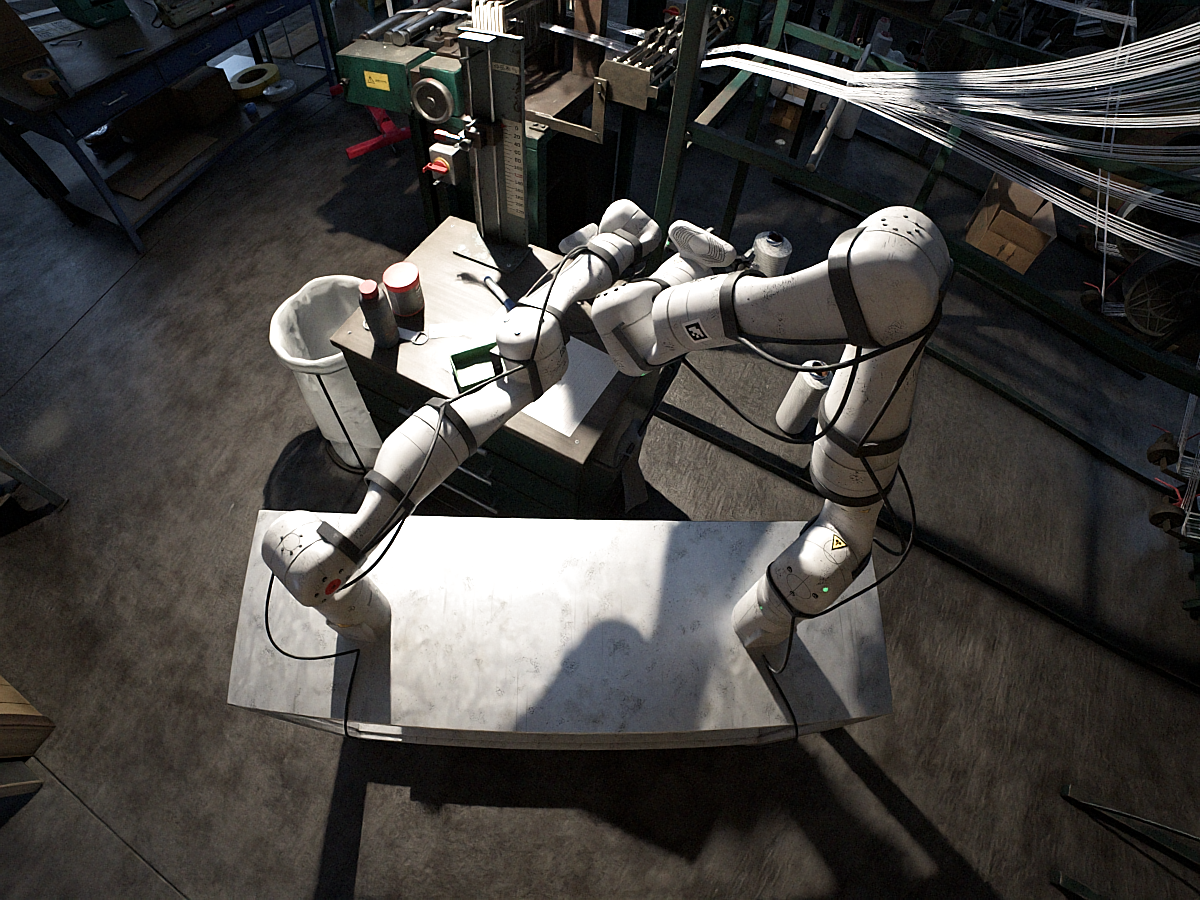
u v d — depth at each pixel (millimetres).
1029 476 2112
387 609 970
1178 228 2366
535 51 1613
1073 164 3401
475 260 1380
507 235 1391
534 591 1023
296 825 1475
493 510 1509
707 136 1203
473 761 1607
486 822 1527
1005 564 1932
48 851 1366
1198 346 2450
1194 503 2009
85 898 1321
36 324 2312
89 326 2306
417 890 1419
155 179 2534
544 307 813
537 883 1451
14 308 2361
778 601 815
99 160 2766
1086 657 1760
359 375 1364
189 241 2561
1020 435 2204
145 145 2724
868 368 532
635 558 1057
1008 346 2439
